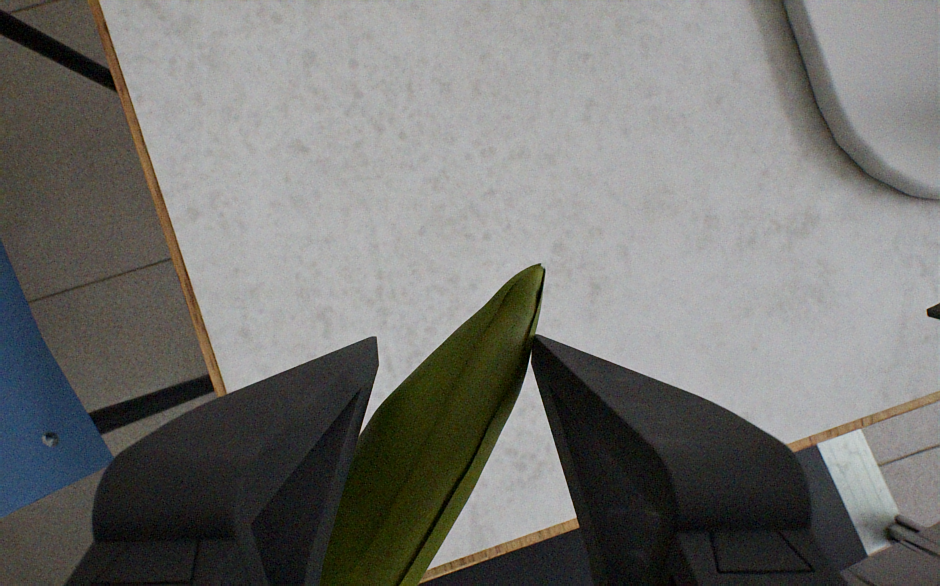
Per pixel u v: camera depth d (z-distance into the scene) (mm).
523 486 242
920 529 825
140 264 966
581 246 245
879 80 239
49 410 329
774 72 250
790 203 249
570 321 244
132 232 966
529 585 735
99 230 964
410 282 242
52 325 958
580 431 119
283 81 241
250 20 241
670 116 247
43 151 962
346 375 115
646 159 247
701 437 77
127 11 238
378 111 242
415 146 243
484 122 244
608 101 246
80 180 964
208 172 239
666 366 246
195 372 967
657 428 80
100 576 64
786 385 248
